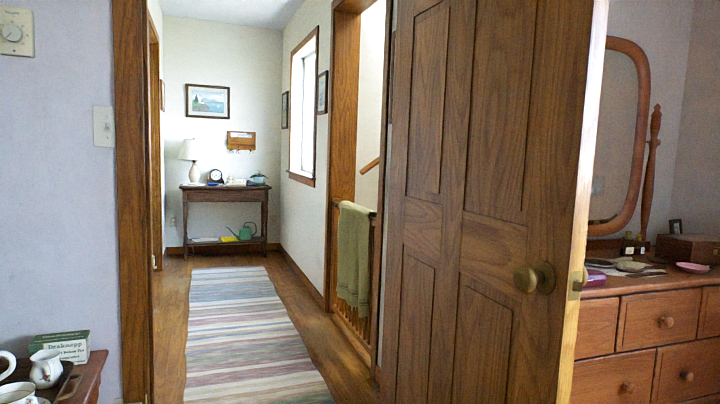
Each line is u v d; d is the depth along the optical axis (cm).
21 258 121.1
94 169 124.5
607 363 138.3
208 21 456.6
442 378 123.2
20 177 118.8
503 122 98.0
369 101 312.4
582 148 78.4
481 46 105.5
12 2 113.6
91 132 123.2
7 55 113.9
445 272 121.4
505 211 98.1
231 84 471.8
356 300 265.4
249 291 361.0
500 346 99.4
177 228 470.9
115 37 121.1
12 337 122.7
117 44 121.4
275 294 356.1
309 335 282.1
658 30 191.2
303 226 392.6
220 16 439.9
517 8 93.5
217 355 249.6
